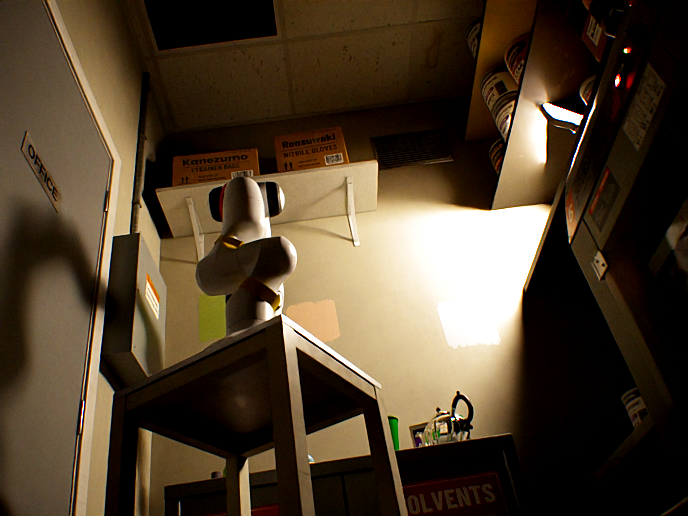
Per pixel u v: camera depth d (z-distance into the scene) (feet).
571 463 6.574
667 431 3.659
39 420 4.289
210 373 3.617
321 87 9.925
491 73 8.451
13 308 4.141
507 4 7.905
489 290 7.993
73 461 4.769
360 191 8.573
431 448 5.213
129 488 3.615
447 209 8.894
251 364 3.600
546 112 7.290
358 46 9.419
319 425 4.447
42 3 5.335
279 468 3.021
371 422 4.183
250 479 5.132
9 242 4.210
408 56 9.683
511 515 4.853
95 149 6.428
